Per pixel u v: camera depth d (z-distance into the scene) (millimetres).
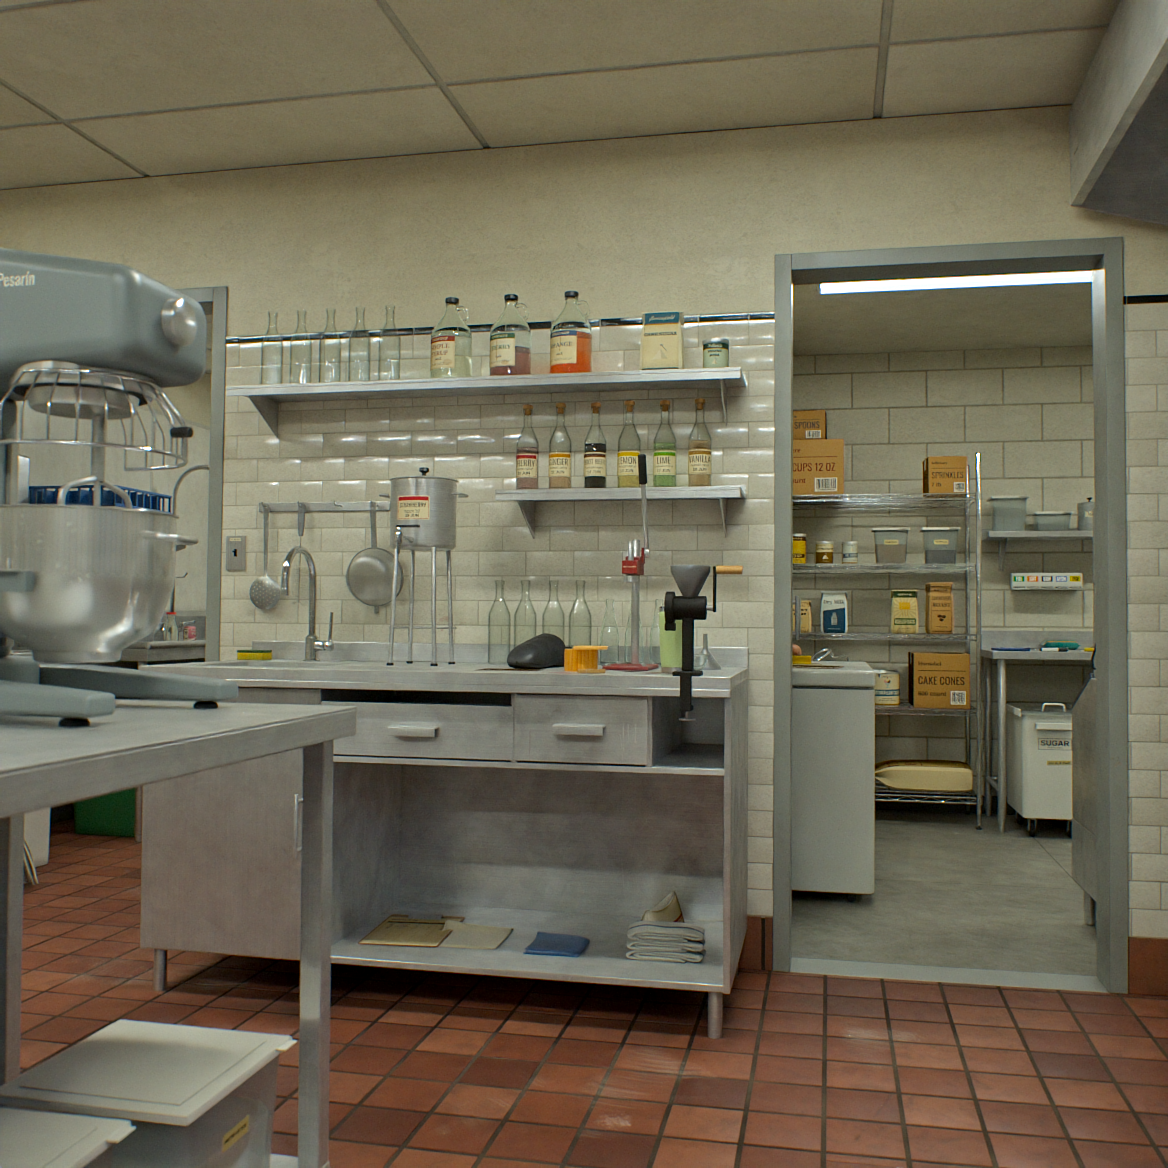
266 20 2890
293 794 3067
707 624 3481
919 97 3288
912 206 3404
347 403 3748
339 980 3272
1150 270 3261
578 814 3522
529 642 3243
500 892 3564
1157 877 3195
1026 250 3323
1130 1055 2736
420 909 3535
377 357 3733
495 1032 2877
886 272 3477
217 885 3103
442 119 3467
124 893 4267
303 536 3763
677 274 3543
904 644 6350
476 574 3636
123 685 1724
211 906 3105
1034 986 3261
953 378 6348
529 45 3012
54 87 3261
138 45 3019
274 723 1524
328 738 1686
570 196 3622
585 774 3522
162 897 3136
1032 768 5505
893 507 6389
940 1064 2680
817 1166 2171
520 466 3454
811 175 3469
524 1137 2286
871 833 4185
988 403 6305
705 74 3165
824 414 6070
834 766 4215
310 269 3797
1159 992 3177
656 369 3372
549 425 3605
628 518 3543
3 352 1524
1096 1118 2384
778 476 3446
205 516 7086
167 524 1597
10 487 1694
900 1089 2539
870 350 6378
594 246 3600
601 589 3552
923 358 6385
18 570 1452
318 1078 1730
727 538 3478
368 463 3726
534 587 3596
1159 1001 3131
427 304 3707
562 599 3576
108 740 1260
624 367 3563
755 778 3434
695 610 2845
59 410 1604
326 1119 1751
